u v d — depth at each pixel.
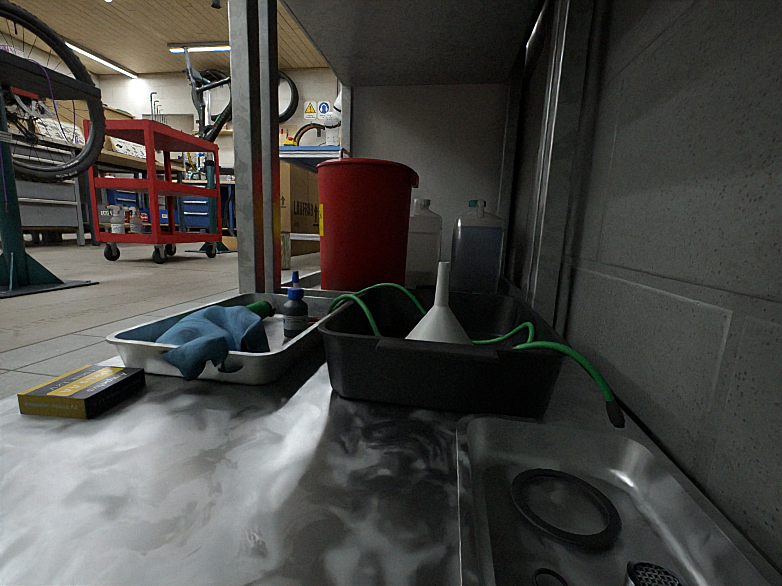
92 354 0.743
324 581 0.169
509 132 1.095
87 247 3.175
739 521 0.237
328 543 0.189
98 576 0.167
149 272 1.881
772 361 0.222
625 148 0.434
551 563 0.182
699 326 0.287
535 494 0.229
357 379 0.334
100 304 1.162
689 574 0.177
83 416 0.295
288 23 4.354
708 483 0.266
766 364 0.226
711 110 0.291
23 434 0.271
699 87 0.308
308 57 5.221
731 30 0.275
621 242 0.428
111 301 1.209
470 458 0.242
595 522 0.209
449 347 0.298
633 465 0.240
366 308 0.450
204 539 0.188
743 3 0.265
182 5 4.077
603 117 0.509
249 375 0.358
